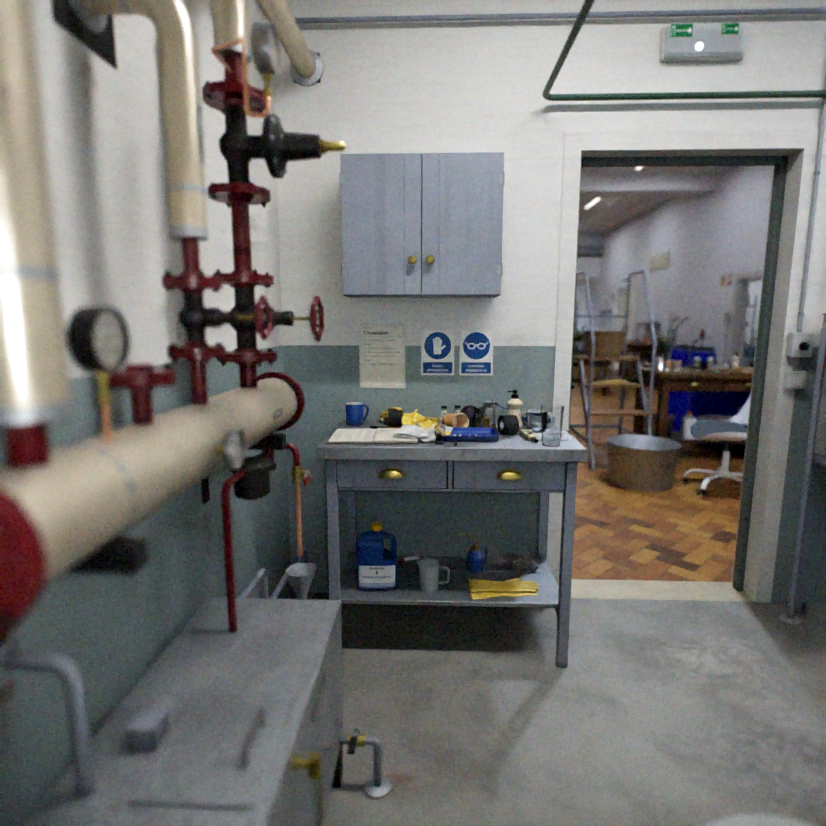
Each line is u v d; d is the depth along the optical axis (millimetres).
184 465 977
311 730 1210
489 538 2653
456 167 2158
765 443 2574
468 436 2082
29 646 964
